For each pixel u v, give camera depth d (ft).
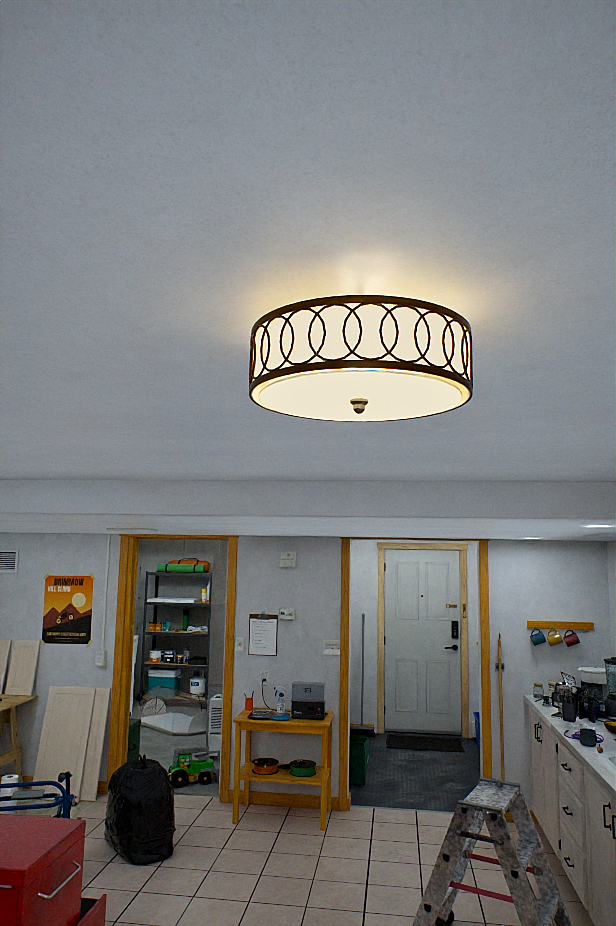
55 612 18.226
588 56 1.478
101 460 7.867
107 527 14.336
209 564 29.534
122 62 1.523
